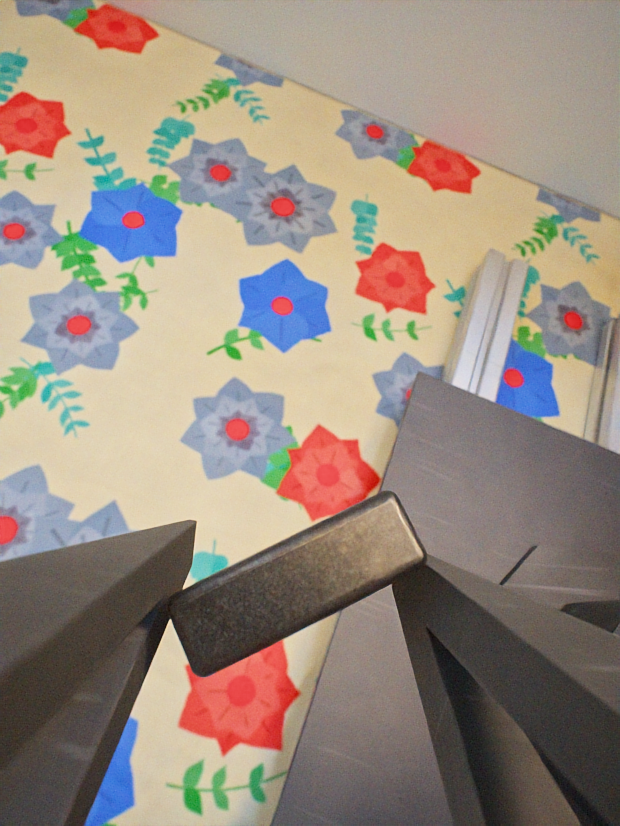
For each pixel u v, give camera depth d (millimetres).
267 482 448
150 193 533
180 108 580
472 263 570
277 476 451
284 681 396
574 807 347
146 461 437
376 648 370
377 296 534
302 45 586
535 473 440
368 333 517
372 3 529
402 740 353
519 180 627
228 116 587
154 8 607
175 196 537
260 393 475
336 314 518
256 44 602
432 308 540
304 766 338
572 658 62
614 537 431
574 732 55
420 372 456
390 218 573
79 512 415
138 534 89
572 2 475
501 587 87
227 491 439
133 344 472
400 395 498
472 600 79
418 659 96
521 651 66
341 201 571
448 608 86
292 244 540
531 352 541
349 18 547
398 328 525
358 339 512
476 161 626
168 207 531
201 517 428
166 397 460
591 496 441
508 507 425
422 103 595
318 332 508
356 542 82
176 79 594
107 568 71
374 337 516
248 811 364
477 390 471
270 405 473
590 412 519
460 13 511
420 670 94
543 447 450
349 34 560
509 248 586
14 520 405
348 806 334
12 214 499
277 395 478
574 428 517
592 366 547
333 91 618
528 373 531
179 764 367
